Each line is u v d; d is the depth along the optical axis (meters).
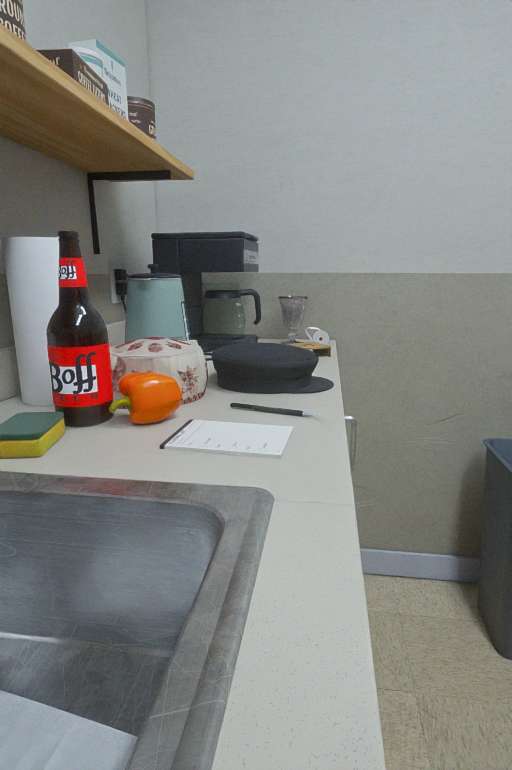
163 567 0.470
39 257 0.733
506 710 1.207
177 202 1.542
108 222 1.225
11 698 0.433
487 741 1.127
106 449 0.594
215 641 0.280
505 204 1.406
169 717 0.233
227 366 0.870
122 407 0.772
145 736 0.223
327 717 0.235
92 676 0.458
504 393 1.537
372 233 1.479
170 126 1.489
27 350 0.767
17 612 0.505
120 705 0.427
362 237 1.486
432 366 1.549
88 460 0.559
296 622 0.299
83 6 1.070
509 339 1.495
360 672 0.262
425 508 1.671
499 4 1.292
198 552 0.458
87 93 0.660
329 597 0.323
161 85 1.464
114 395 0.772
